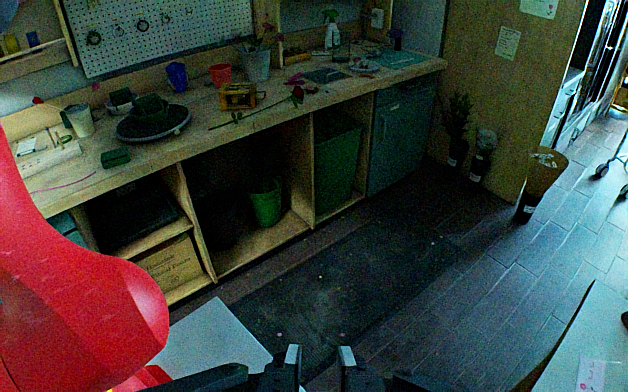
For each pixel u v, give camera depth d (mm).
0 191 224
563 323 1499
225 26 1648
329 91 1488
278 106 1375
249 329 1575
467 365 1388
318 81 1577
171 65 1533
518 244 1937
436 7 2042
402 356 1449
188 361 571
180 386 108
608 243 1890
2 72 1128
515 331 1495
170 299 1574
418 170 2561
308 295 1724
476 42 1956
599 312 616
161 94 1550
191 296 1684
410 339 1513
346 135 1776
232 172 2184
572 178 2453
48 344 207
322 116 2041
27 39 1044
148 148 1152
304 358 1458
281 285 1776
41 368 201
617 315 604
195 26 1553
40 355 203
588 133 3066
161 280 1545
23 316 206
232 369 130
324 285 1770
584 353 551
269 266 1883
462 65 2110
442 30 2094
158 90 1596
